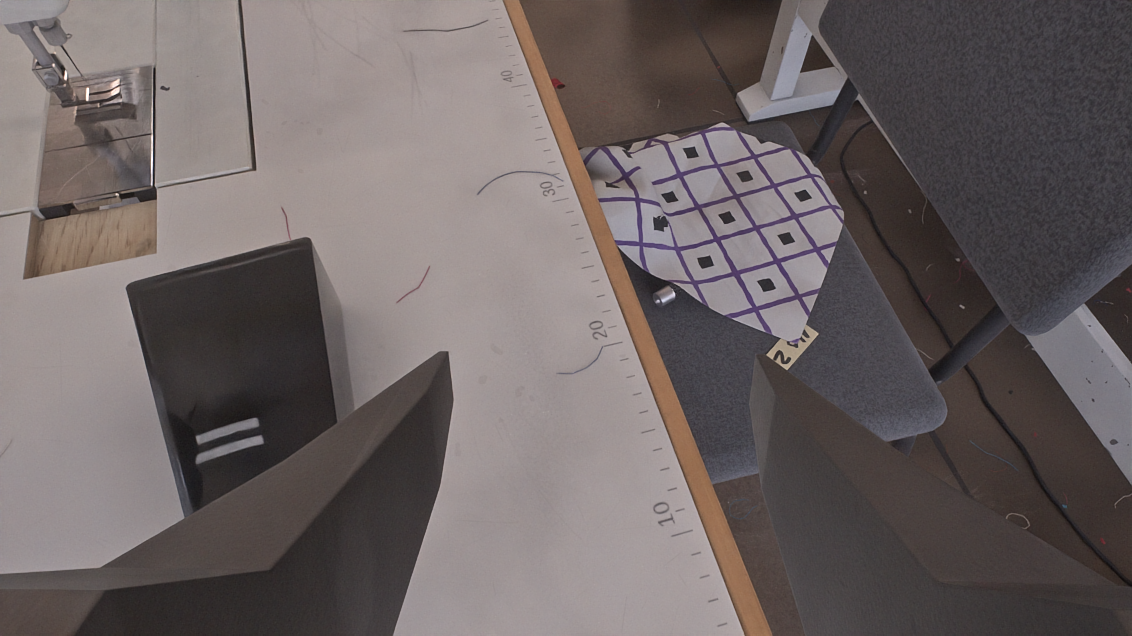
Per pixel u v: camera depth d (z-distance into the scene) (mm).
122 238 424
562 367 377
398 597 106
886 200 1439
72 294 394
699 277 769
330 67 493
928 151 657
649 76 1616
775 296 760
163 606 58
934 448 1167
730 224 809
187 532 78
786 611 1033
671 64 1638
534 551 328
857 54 731
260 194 433
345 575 89
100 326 384
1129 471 875
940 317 1298
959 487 1134
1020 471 1150
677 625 312
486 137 462
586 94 1581
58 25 424
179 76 485
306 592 80
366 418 102
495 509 337
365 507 92
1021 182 570
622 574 323
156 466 345
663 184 837
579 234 422
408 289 400
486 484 343
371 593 97
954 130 626
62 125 460
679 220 810
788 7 1360
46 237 424
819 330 740
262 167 445
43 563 321
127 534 328
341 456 92
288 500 83
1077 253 533
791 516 106
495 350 381
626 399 368
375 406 105
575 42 1671
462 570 323
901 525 79
